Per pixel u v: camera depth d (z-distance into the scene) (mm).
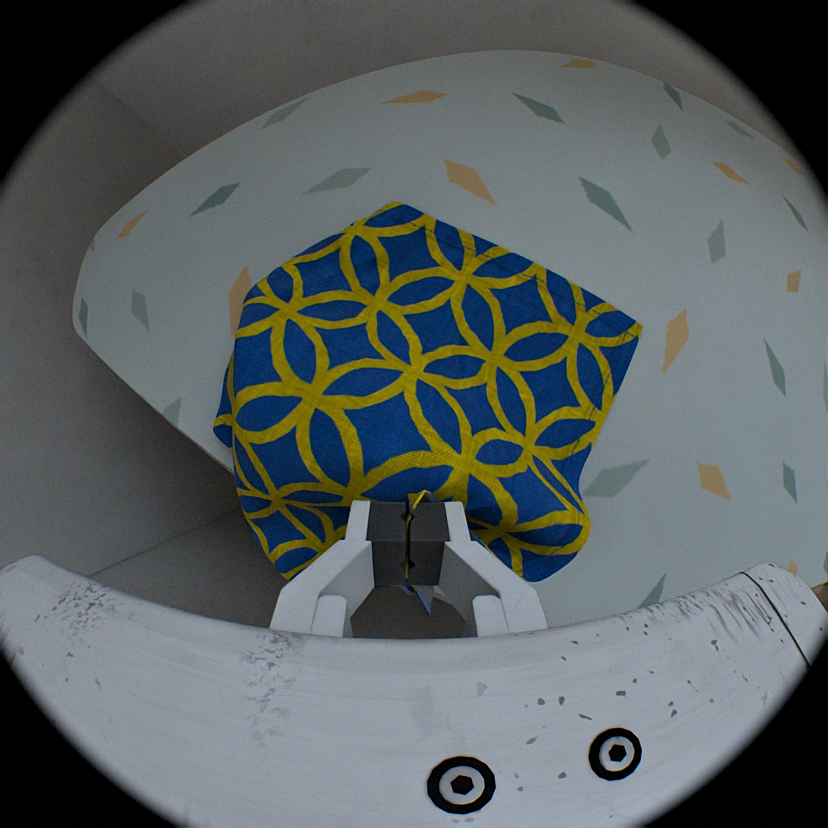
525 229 141
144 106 233
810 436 119
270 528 153
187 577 379
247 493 138
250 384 111
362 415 112
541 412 140
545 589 142
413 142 146
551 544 115
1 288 156
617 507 138
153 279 164
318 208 151
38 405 233
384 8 162
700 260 129
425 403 116
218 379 158
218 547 494
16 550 186
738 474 129
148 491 434
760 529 126
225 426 151
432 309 145
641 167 131
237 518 641
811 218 109
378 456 107
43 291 215
